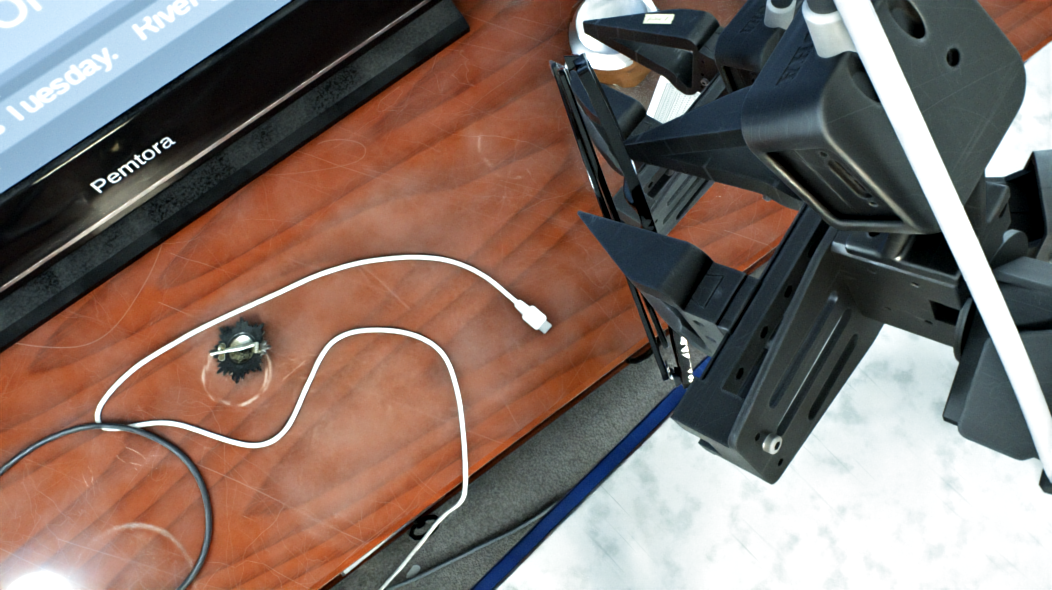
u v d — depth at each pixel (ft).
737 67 1.173
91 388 2.038
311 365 2.031
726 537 2.511
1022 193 1.301
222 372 2.035
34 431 2.022
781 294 0.860
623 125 1.461
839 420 2.567
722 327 0.868
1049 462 0.690
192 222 2.111
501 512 3.863
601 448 3.904
